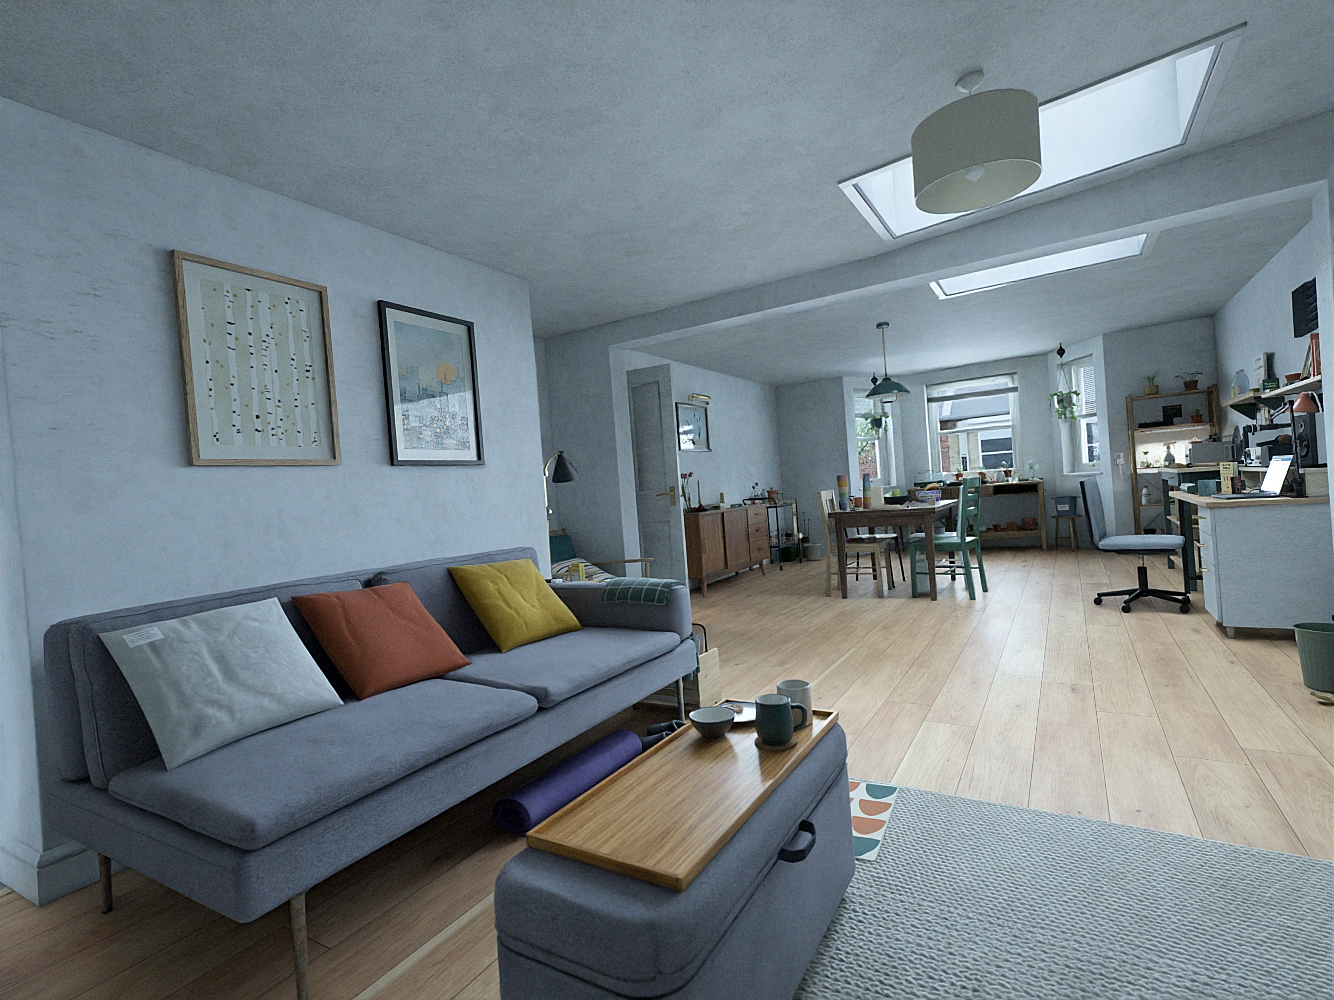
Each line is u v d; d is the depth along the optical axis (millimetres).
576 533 4959
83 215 2035
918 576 5499
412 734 1642
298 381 2548
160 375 2173
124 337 2099
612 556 4793
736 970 1036
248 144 2200
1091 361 7575
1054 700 2811
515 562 2822
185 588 2195
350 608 2122
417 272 3062
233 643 1794
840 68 2052
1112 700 2767
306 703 1806
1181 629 3814
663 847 1080
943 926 1459
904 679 3238
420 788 1598
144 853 1458
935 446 8881
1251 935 1379
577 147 2352
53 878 1878
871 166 2694
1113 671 3143
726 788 1273
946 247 3542
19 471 1876
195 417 2226
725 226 3151
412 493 2962
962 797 2015
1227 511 3528
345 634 2045
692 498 6871
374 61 1842
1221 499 3669
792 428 8944
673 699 3008
